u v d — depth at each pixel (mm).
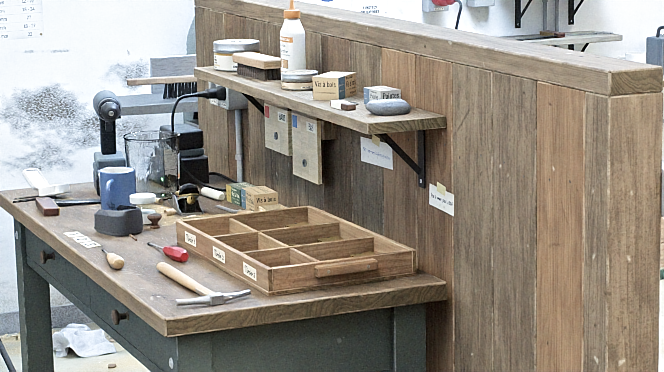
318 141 3597
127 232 3565
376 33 3371
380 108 3127
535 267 2878
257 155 4052
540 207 2841
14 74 5892
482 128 3002
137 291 3112
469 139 3051
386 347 3154
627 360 2712
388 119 3094
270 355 3063
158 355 3123
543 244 2844
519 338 2951
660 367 5475
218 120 4285
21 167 5956
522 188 2891
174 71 5805
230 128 4209
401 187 3333
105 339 5823
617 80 2617
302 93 3457
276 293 3063
